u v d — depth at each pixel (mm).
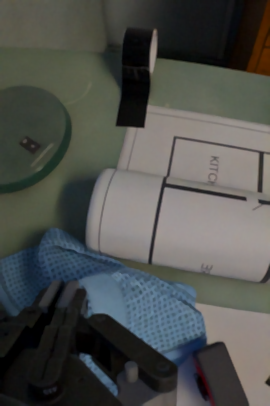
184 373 295
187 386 290
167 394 116
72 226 359
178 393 288
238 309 321
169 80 437
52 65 455
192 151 392
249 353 300
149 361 125
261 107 418
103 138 402
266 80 436
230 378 244
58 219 363
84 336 154
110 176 306
